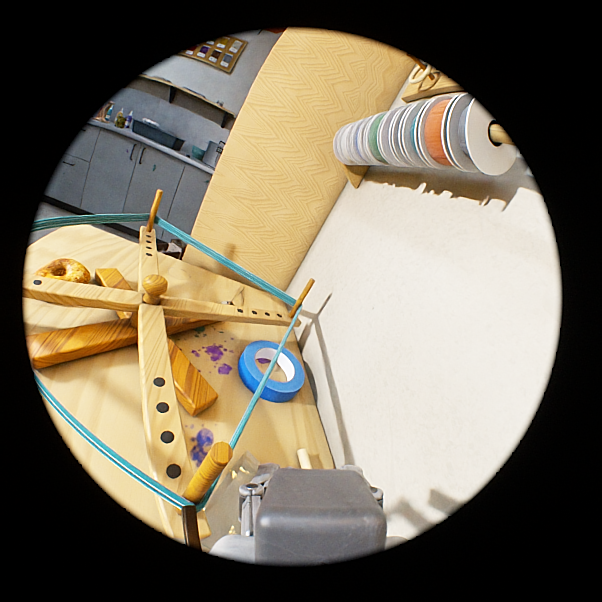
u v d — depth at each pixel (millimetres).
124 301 294
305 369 491
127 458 206
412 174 392
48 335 236
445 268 280
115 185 1854
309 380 463
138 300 310
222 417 304
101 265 430
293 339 560
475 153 188
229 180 571
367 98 525
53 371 227
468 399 206
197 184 1994
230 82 2052
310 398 418
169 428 195
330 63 473
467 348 225
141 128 1775
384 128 307
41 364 213
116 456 125
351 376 364
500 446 163
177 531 130
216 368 371
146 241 459
